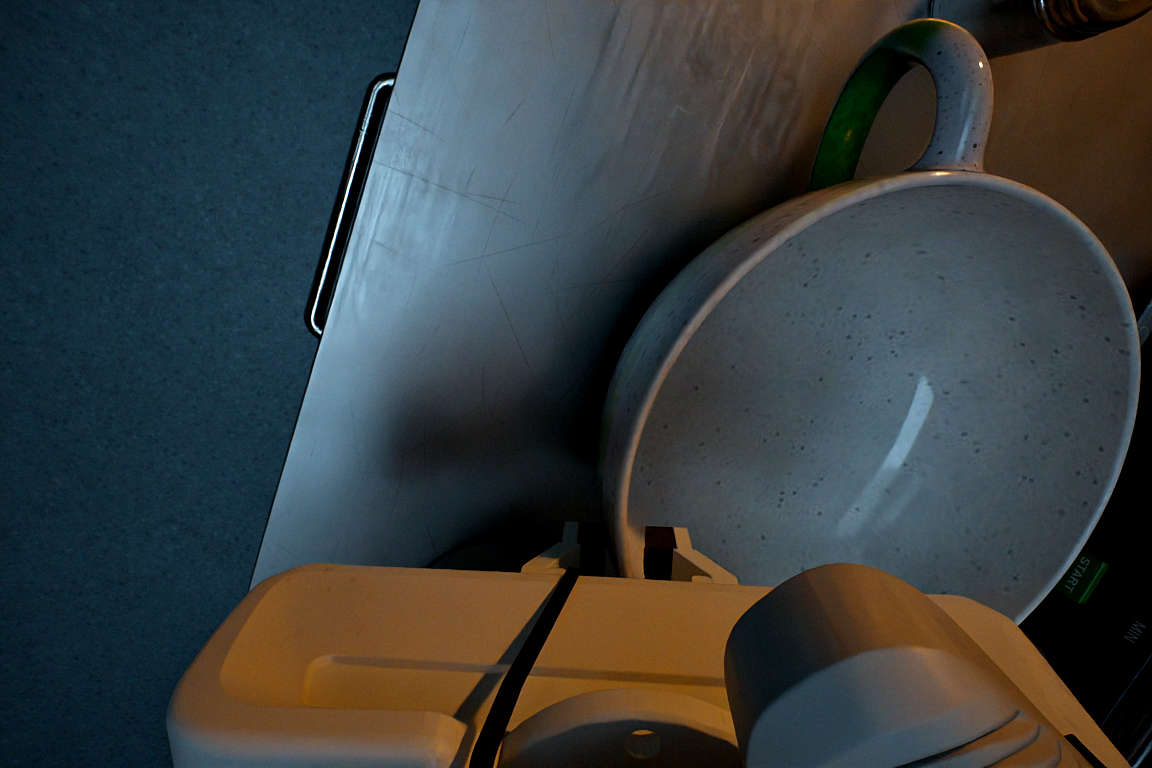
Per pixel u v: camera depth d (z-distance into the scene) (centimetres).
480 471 27.2
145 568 115.6
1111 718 28.5
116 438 107.5
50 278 97.9
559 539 29.2
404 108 22.3
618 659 14.5
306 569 17.5
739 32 24.1
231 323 106.3
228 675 12.9
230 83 95.6
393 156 22.6
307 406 24.7
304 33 95.8
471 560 26.9
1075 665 30.0
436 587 16.9
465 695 13.7
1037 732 6.3
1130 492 29.9
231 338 107.0
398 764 10.8
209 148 97.6
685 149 25.0
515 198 24.0
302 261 105.8
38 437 104.5
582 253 25.3
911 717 5.6
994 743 5.8
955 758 5.7
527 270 25.0
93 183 95.3
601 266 25.6
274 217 102.8
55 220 95.7
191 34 92.5
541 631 14.2
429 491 26.9
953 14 24.4
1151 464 29.5
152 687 123.2
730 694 7.4
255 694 12.7
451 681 14.1
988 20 23.2
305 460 25.3
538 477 28.0
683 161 25.1
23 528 108.4
